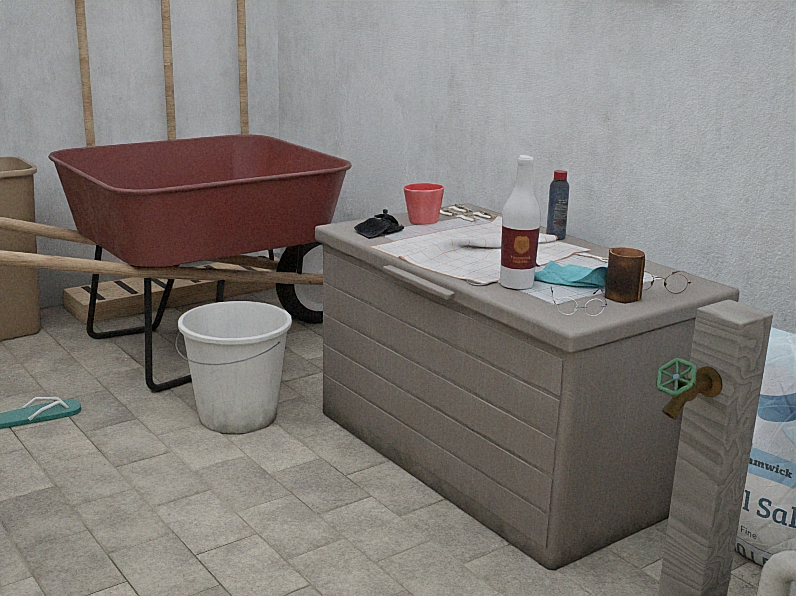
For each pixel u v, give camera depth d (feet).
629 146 8.039
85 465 7.980
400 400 7.885
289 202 9.407
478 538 7.133
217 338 8.143
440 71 9.827
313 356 10.304
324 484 7.803
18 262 8.150
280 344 8.491
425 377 7.547
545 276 7.067
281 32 12.188
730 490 5.632
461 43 9.498
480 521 7.312
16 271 10.302
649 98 7.791
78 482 7.721
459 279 7.123
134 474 7.865
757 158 7.102
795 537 6.614
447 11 9.583
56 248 11.349
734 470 5.595
